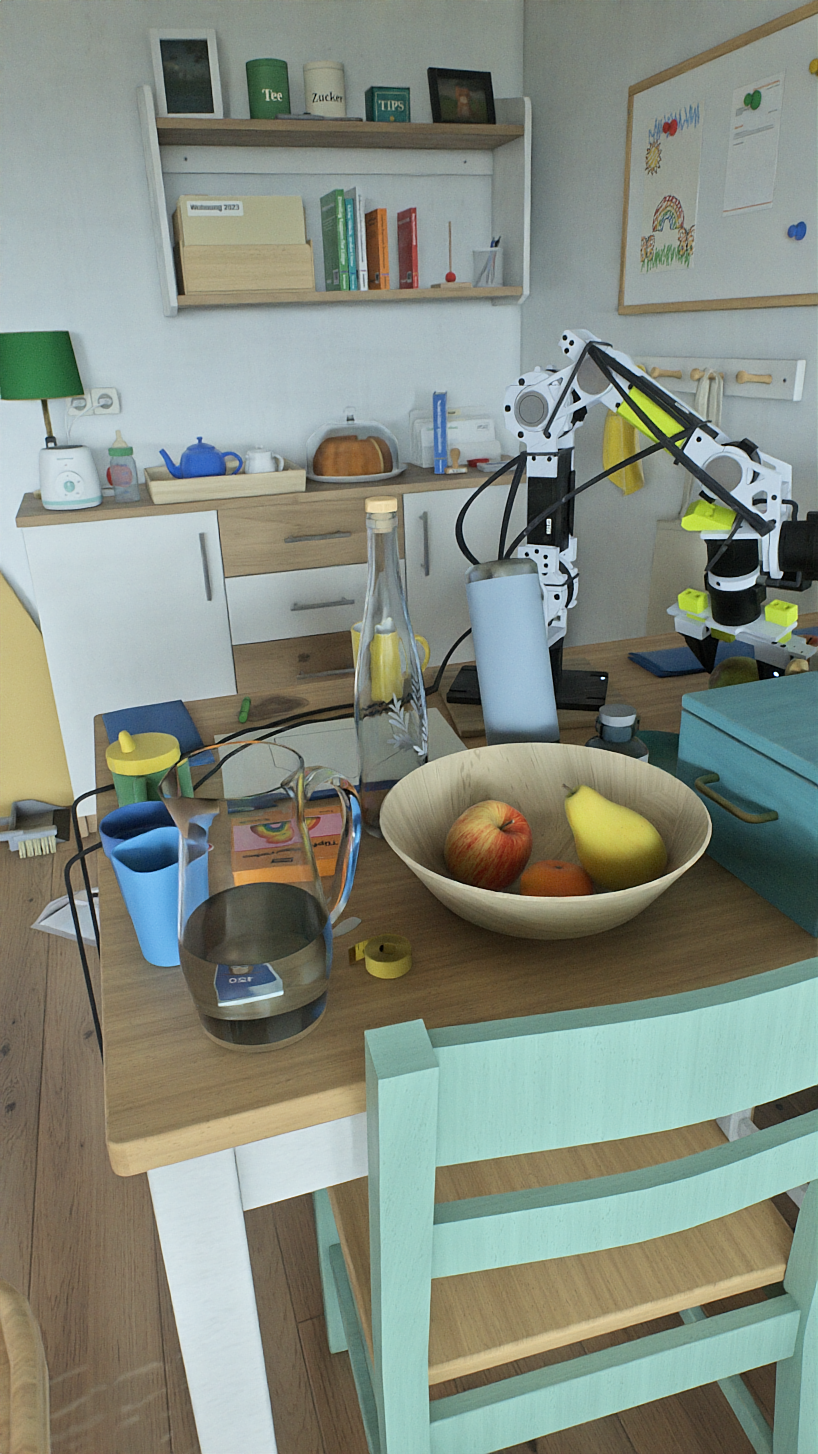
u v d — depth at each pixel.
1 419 2.455
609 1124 0.572
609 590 2.510
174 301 2.278
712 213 1.864
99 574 2.274
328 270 2.494
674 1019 0.549
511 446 2.907
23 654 2.580
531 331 2.717
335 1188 0.921
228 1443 0.770
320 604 2.427
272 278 2.347
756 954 0.763
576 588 1.236
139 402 2.541
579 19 2.236
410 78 2.460
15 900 2.250
